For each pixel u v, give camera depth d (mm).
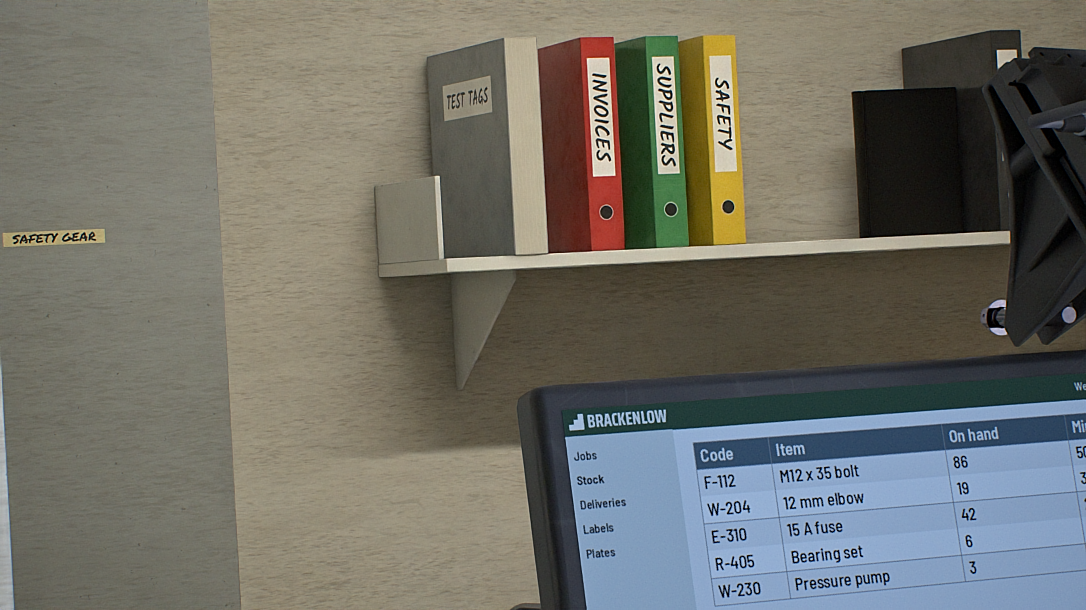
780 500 1165
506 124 3918
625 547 1138
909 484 1186
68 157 3522
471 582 4212
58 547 3510
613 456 1145
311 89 4124
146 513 3555
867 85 4494
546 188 4128
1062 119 1182
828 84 4466
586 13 4301
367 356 4152
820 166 4458
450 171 4109
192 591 3577
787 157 4435
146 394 3557
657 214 4018
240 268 4077
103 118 3541
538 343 4261
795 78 4443
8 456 3487
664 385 1161
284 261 4103
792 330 4434
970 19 4572
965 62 4319
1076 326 4643
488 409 4227
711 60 4057
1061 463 1213
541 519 1138
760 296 4412
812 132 4453
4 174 3490
